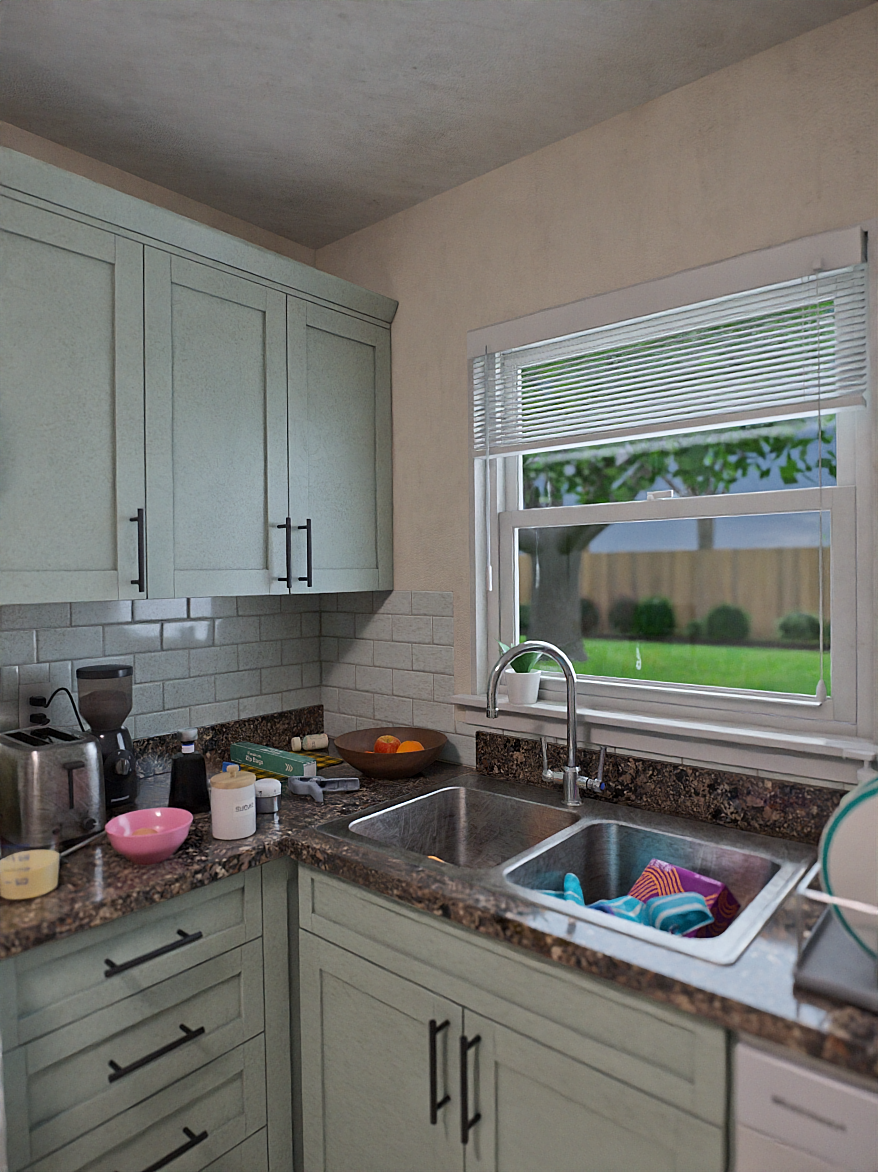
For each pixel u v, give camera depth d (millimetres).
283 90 1499
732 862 1303
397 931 1253
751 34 1344
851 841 873
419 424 1990
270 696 2131
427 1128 1212
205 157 1740
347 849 1330
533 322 1705
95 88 1477
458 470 1904
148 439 1495
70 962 1116
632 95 1526
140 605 1824
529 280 1751
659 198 1534
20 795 1310
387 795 1652
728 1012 850
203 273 1592
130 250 1463
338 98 1528
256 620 2093
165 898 1205
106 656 1759
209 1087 1293
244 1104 1352
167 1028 1240
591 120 1613
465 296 1880
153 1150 1217
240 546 1676
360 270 2133
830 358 1320
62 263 1368
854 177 1293
